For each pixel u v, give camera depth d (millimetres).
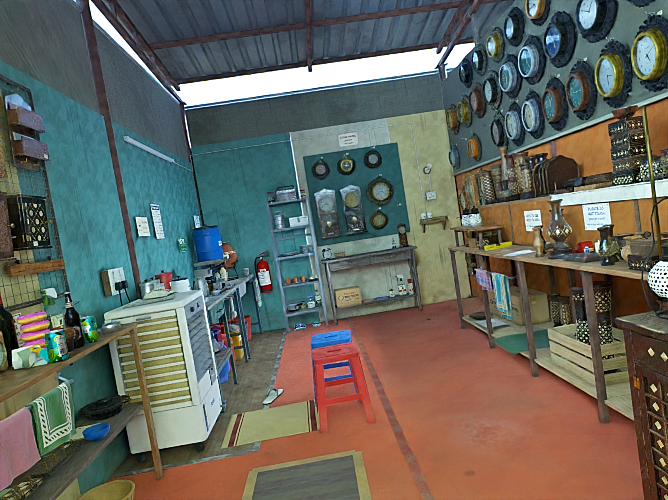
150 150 4090
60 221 2483
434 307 5655
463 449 2273
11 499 1558
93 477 2405
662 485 1392
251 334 5767
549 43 3201
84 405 2428
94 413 2228
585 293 2286
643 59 2395
